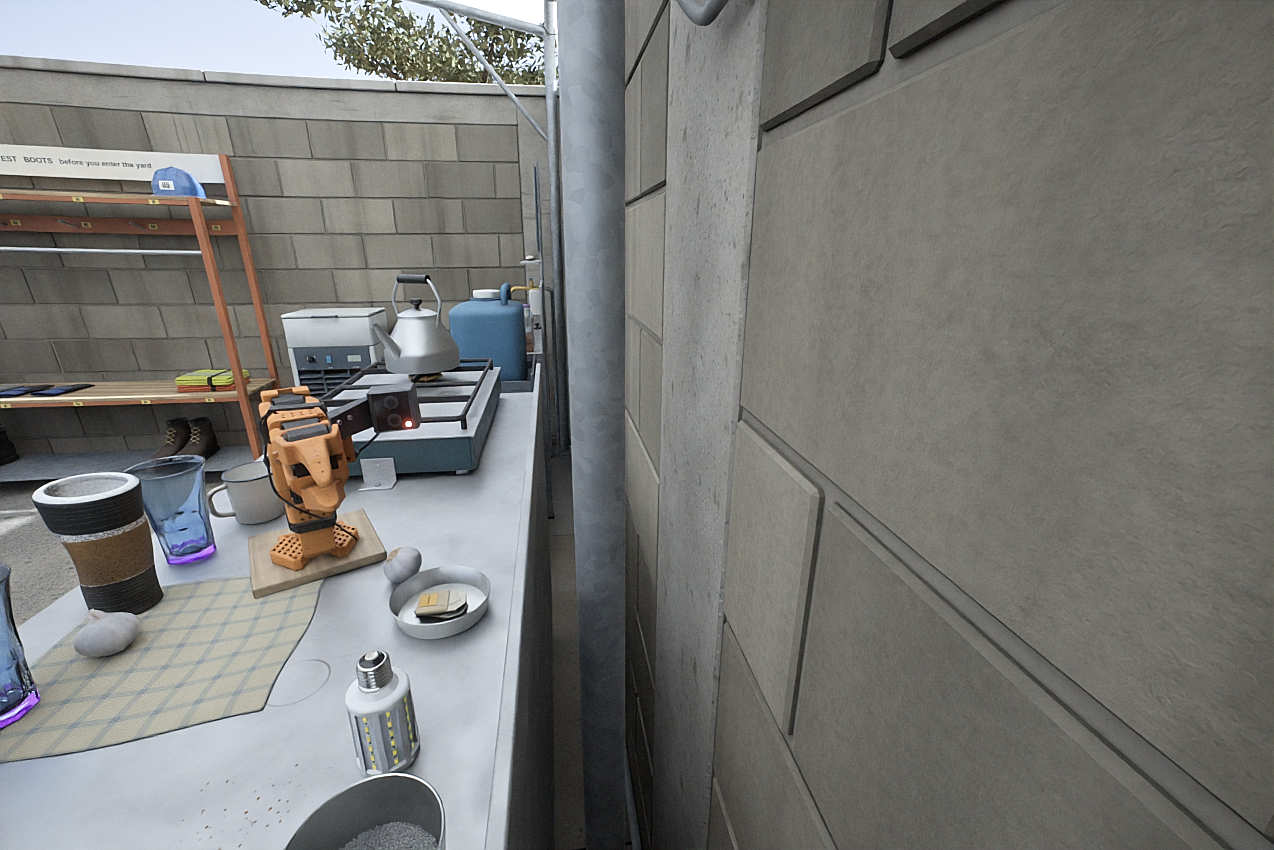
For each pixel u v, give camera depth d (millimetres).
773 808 397
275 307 3260
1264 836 121
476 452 1062
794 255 324
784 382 346
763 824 420
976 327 187
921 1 206
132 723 511
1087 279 148
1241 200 117
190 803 439
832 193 277
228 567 755
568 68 461
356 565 748
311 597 687
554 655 1828
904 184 221
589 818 762
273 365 3267
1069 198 153
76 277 3087
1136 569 139
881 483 246
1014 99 169
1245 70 117
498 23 2828
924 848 228
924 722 223
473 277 3345
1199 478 126
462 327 2003
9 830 426
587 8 441
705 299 510
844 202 266
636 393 990
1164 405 132
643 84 775
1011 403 174
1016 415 172
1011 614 178
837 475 285
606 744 704
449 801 436
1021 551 173
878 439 247
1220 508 122
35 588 2215
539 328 3160
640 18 789
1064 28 154
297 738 493
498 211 3242
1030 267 165
